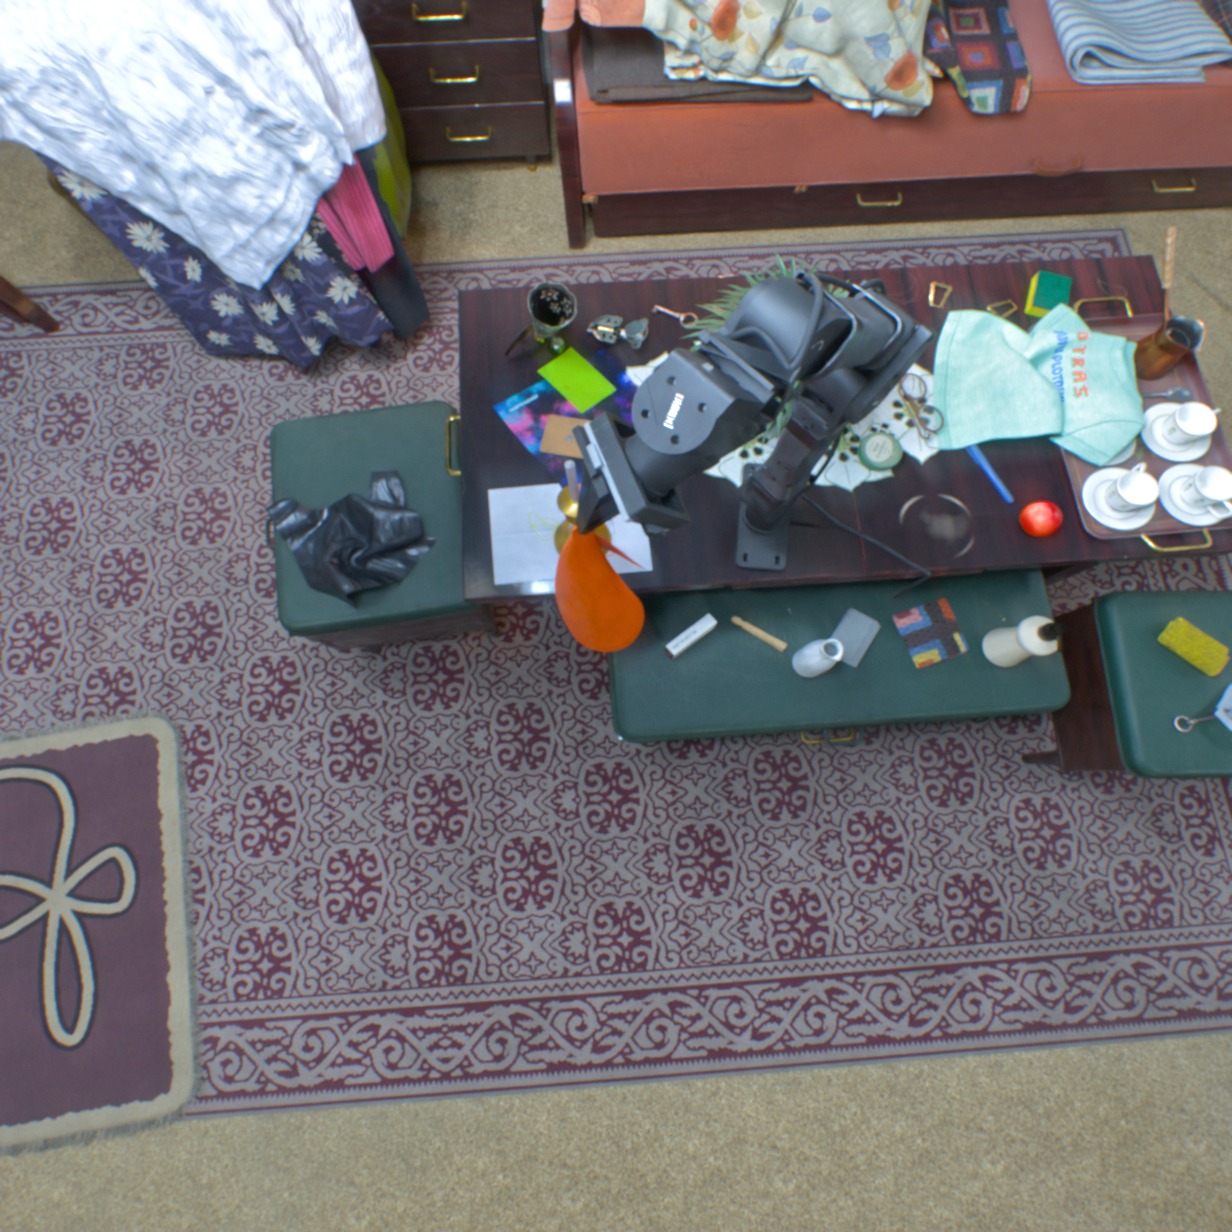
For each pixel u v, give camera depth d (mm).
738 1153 1375
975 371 1139
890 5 1299
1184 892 1500
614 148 1592
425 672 1610
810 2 1305
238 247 1336
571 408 1123
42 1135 1361
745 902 1489
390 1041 1415
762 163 1665
